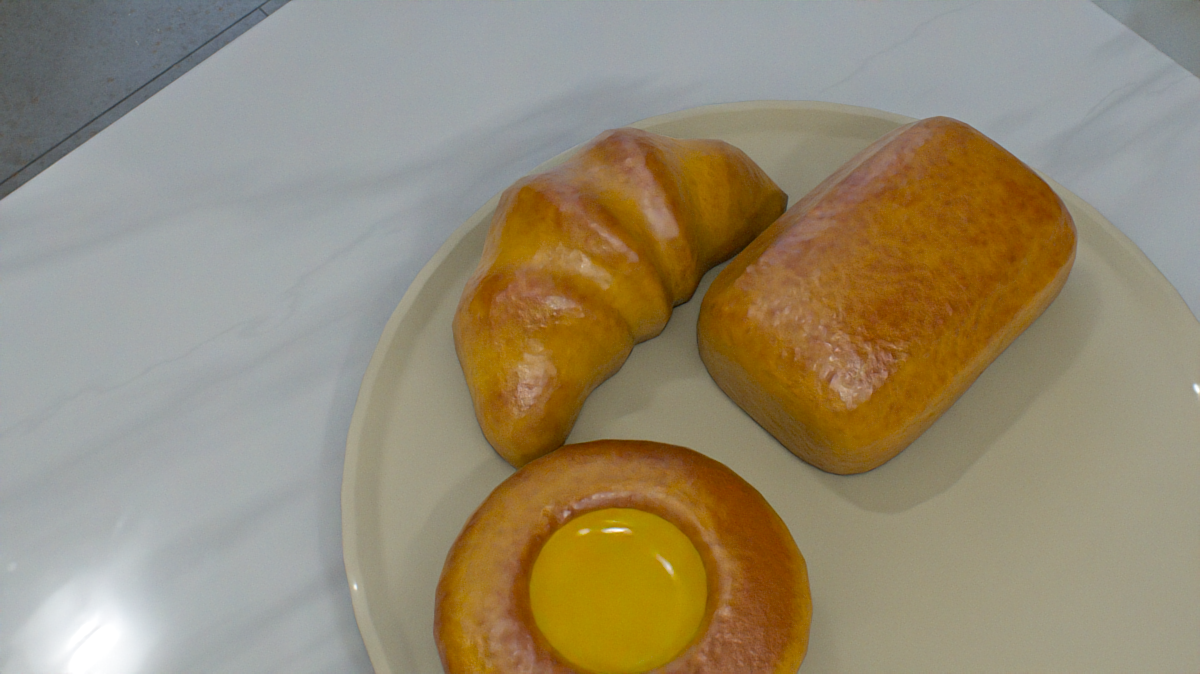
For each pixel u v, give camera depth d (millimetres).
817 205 604
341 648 575
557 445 591
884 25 706
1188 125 682
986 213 598
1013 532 585
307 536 594
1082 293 631
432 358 617
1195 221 660
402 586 574
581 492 563
